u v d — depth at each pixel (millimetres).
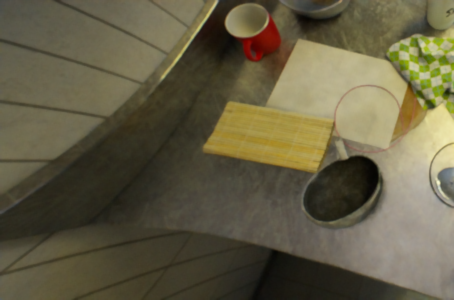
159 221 613
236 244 1054
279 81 719
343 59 743
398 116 691
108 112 593
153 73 624
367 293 1324
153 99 618
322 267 1357
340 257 587
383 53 752
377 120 687
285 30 772
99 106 582
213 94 706
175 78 643
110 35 567
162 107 637
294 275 1347
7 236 560
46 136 556
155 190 632
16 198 550
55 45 532
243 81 719
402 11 799
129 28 583
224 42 735
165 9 623
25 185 556
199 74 691
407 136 675
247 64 735
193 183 635
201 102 698
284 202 622
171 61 634
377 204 622
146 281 794
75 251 651
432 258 588
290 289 1329
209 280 990
